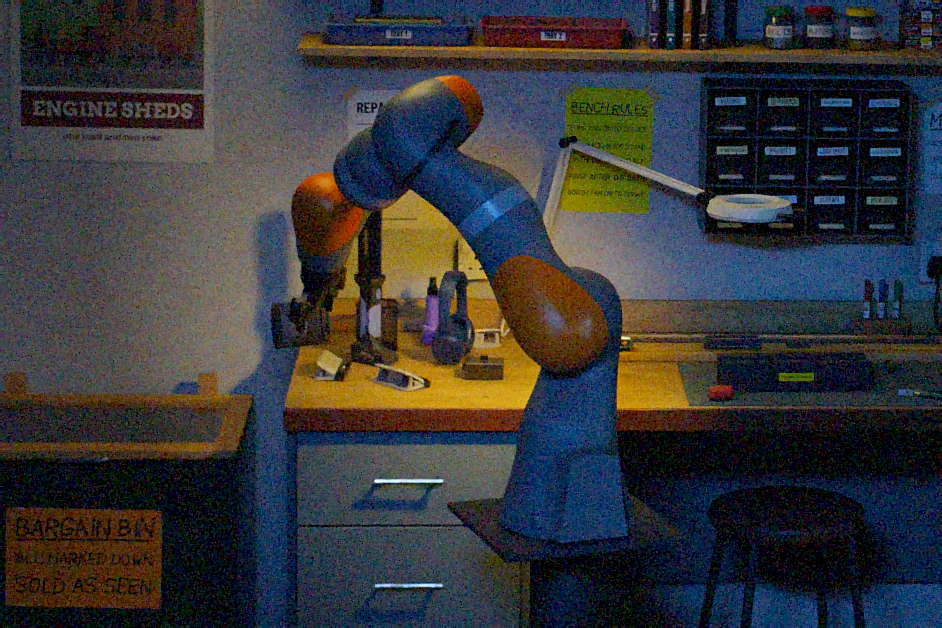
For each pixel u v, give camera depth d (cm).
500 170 480.7
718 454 609.9
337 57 590.0
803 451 611.8
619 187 600.6
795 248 607.0
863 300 610.5
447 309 564.9
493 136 596.2
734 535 557.3
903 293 611.2
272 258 595.8
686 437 608.6
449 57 567.4
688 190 570.4
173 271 594.1
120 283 593.4
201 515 550.0
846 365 556.8
